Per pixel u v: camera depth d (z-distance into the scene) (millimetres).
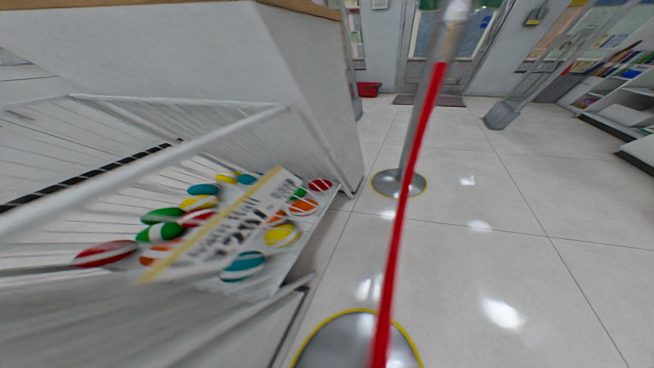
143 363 150
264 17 167
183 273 161
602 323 445
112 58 235
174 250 150
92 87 304
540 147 1199
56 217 91
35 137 752
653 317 454
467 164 1033
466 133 1391
